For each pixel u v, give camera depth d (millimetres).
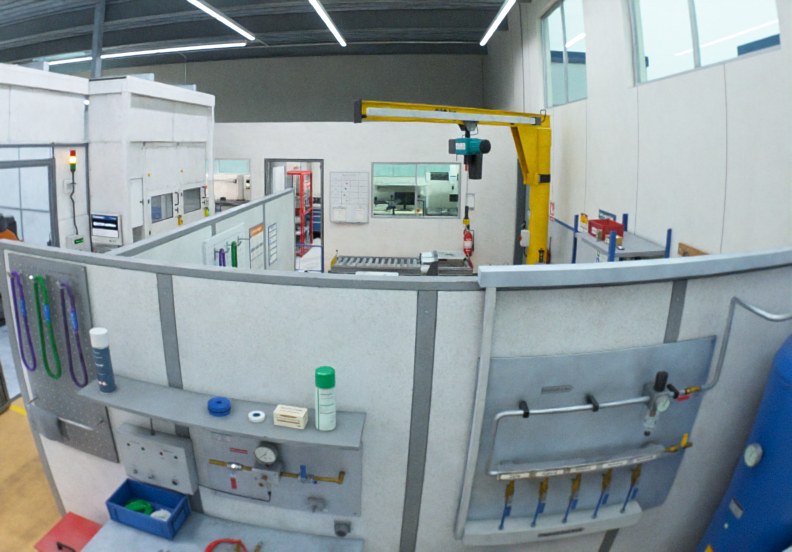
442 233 8268
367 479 1466
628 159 3534
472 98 12017
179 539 1378
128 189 4781
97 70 7513
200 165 6829
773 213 1649
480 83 11977
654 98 3038
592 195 4382
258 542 1426
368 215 8435
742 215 1928
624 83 3581
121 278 1577
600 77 4135
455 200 8654
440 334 1421
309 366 1484
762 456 925
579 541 1348
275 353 1499
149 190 5376
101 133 4840
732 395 1253
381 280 1443
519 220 7951
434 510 1434
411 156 8315
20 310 1649
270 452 1450
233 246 2730
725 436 1253
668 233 2748
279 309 1493
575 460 1296
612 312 1337
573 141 5007
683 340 1295
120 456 1620
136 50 8252
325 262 8577
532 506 1366
